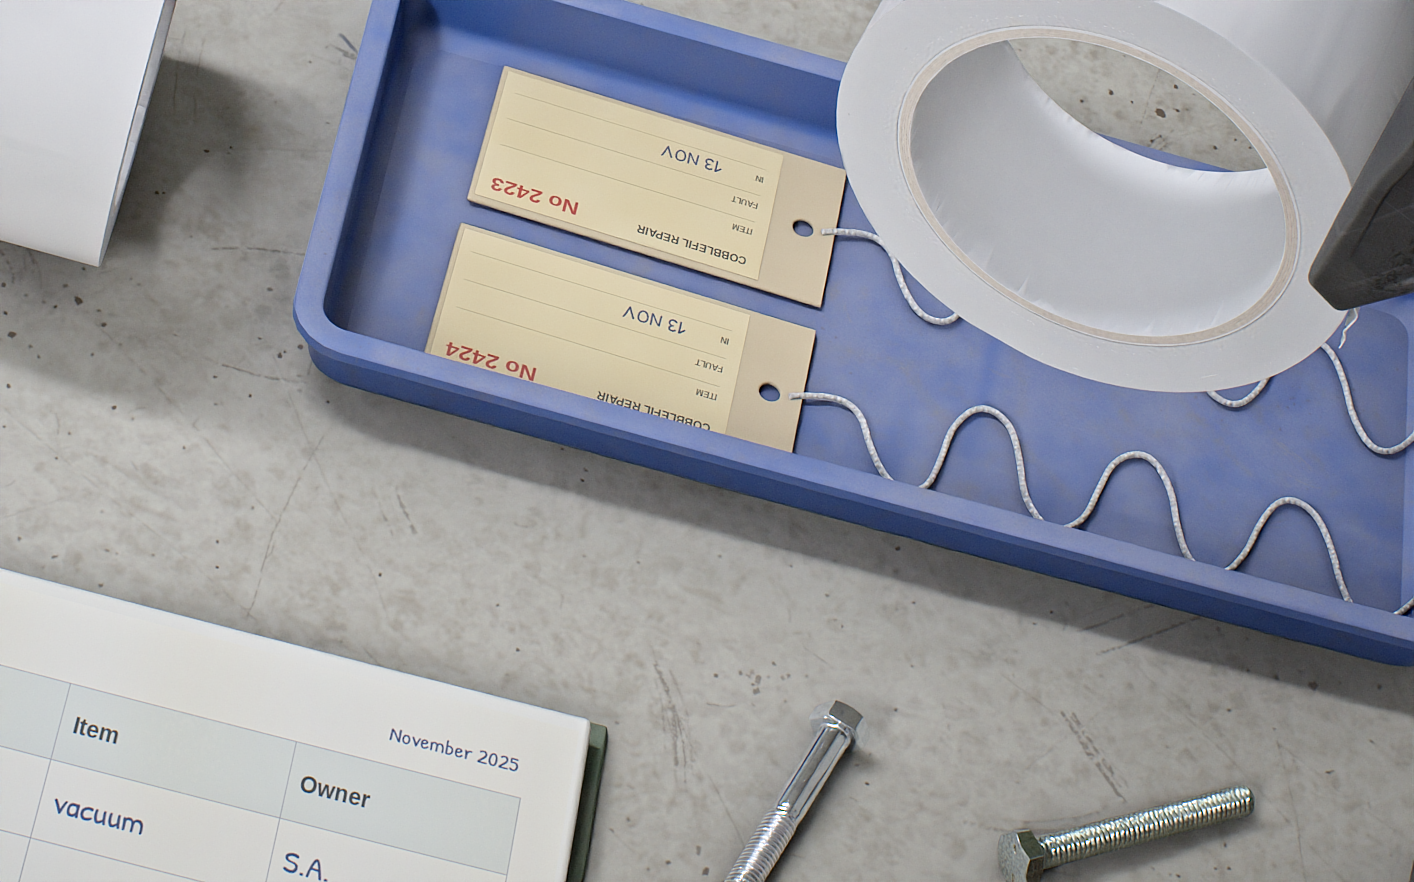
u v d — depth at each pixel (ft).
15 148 3.146
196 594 3.178
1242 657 3.354
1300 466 3.490
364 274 3.410
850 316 3.493
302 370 3.343
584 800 3.118
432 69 3.575
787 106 3.600
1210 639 3.359
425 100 3.550
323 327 3.272
